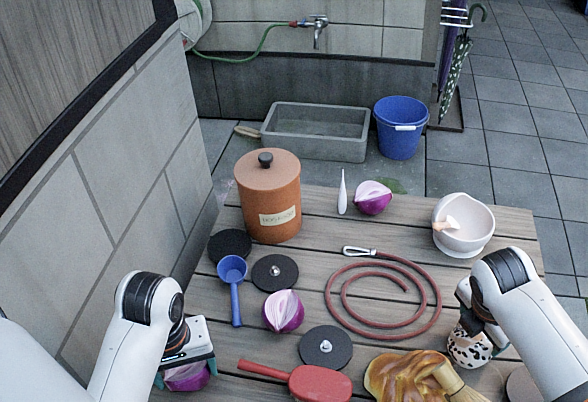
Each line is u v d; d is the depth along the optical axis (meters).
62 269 0.589
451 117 2.308
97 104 0.624
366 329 0.780
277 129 2.256
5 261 0.479
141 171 0.776
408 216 0.960
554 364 0.403
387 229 0.938
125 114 0.702
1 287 0.475
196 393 0.714
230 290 0.823
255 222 0.896
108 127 0.661
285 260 0.886
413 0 1.768
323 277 0.865
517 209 0.952
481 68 2.691
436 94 2.474
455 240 0.832
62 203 0.576
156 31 0.746
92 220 0.649
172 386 0.678
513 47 2.910
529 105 2.379
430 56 1.925
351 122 2.239
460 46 1.906
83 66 0.578
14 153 0.477
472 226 0.911
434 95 2.467
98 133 0.638
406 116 2.118
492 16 3.322
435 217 0.862
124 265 0.752
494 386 0.681
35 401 0.107
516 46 2.922
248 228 0.933
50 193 0.550
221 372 0.748
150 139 0.792
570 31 3.143
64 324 0.600
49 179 0.545
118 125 0.687
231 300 0.811
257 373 0.701
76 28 0.547
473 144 2.146
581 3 3.463
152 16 0.731
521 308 0.463
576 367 0.385
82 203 0.621
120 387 0.466
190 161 0.972
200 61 2.206
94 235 0.658
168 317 0.521
